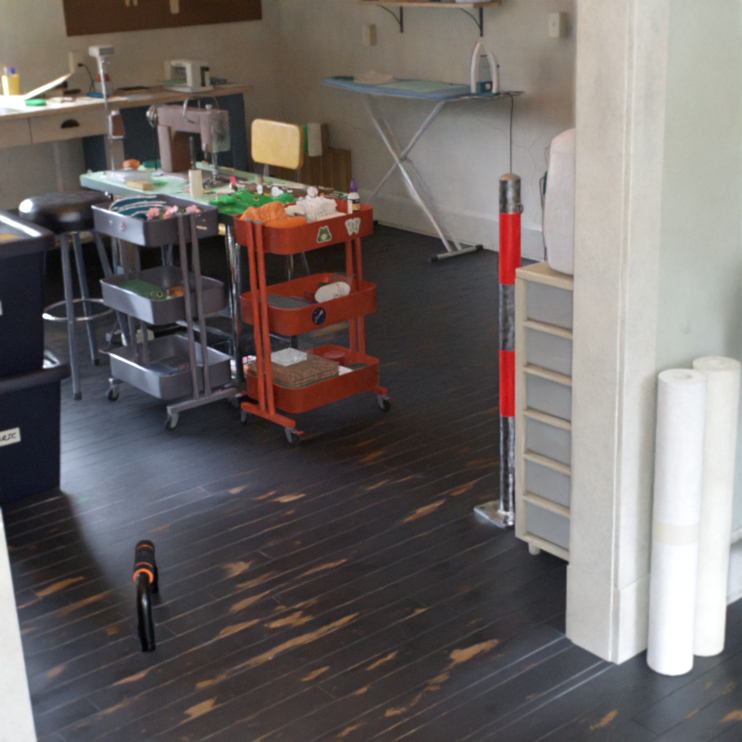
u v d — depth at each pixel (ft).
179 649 10.165
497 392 15.479
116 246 17.558
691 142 8.870
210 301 14.634
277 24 25.751
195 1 24.358
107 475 13.535
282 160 18.619
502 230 11.277
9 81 21.929
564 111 20.290
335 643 10.160
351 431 14.457
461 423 14.557
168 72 23.260
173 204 15.257
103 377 16.586
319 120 25.500
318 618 10.541
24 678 6.360
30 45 22.554
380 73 23.649
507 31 20.846
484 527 12.017
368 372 14.601
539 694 9.378
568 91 20.121
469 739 8.892
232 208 14.465
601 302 8.910
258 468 13.555
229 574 11.327
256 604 10.802
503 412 11.864
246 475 13.392
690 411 8.824
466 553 11.533
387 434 14.329
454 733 8.964
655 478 9.167
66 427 14.924
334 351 15.249
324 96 25.176
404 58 23.016
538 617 10.420
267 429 14.615
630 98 8.292
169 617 10.650
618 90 8.334
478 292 19.742
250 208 13.914
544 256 20.865
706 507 9.358
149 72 24.174
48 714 9.378
